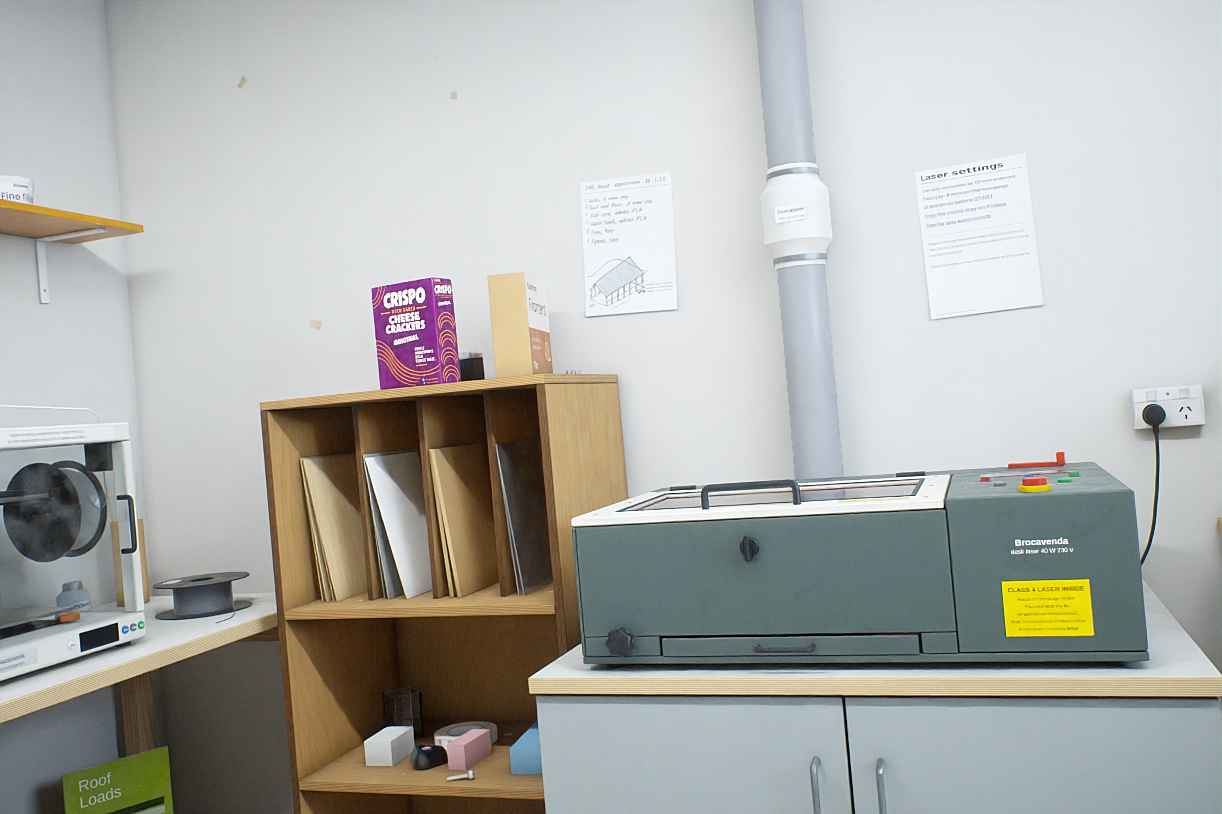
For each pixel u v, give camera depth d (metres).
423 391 2.022
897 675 1.491
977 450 2.117
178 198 2.726
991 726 1.450
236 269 2.674
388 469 2.239
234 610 2.293
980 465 2.116
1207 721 1.366
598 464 2.175
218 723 2.721
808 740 1.531
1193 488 1.995
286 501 2.171
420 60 2.496
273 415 2.155
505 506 2.106
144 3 2.748
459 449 2.221
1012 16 2.079
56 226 2.405
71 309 2.605
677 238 2.305
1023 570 1.456
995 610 1.469
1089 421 2.050
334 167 2.577
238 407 2.681
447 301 2.128
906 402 2.159
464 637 2.465
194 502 2.730
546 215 2.402
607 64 2.348
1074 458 2.060
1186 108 1.986
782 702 1.542
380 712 2.431
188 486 2.735
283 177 2.624
